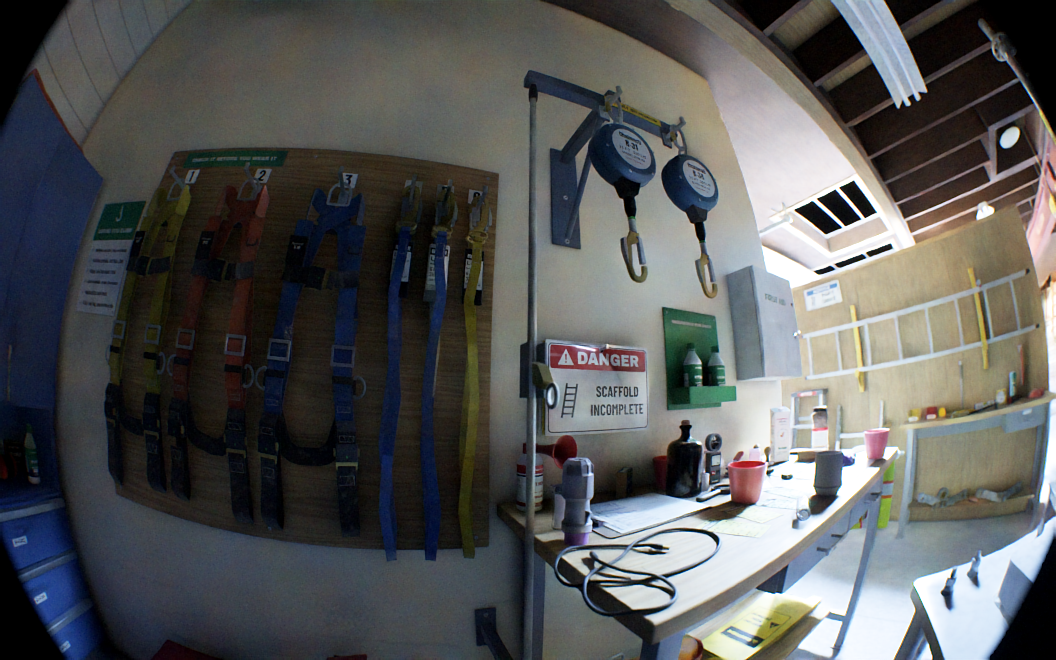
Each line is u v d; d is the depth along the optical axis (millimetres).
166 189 624
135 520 439
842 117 1082
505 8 1290
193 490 553
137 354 541
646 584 393
